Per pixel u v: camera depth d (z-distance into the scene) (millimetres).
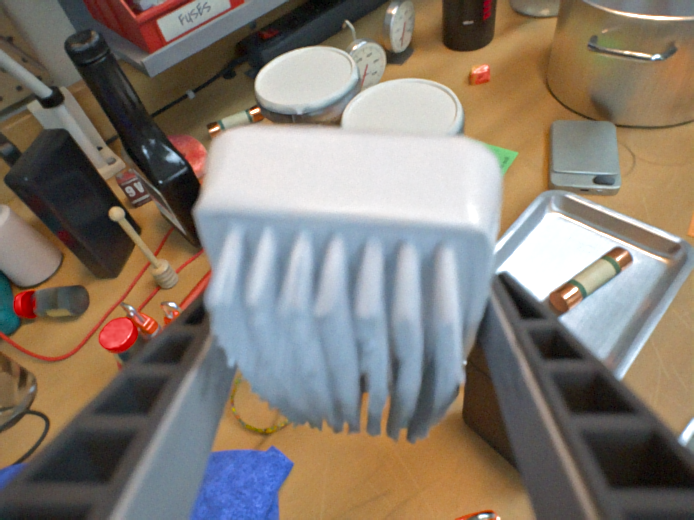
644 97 498
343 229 71
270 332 76
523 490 331
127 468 58
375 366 78
